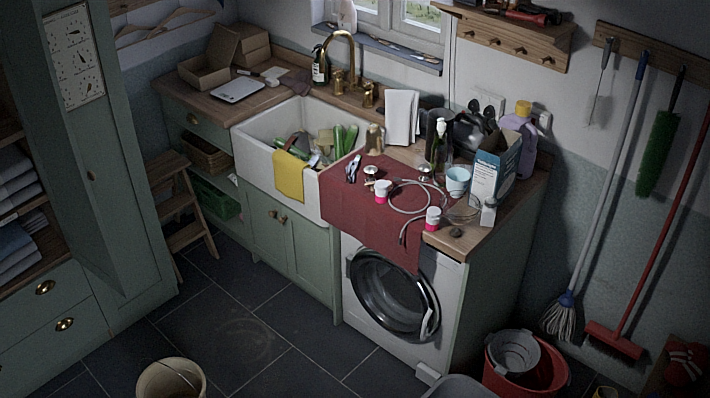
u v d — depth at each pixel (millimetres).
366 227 2030
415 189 2020
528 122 1966
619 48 1676
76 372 2398
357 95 2579
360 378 2435
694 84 1567
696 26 1475
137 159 2260
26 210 1968
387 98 2130
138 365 2456
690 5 1457
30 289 2071
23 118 1735
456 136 2168
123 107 2102
